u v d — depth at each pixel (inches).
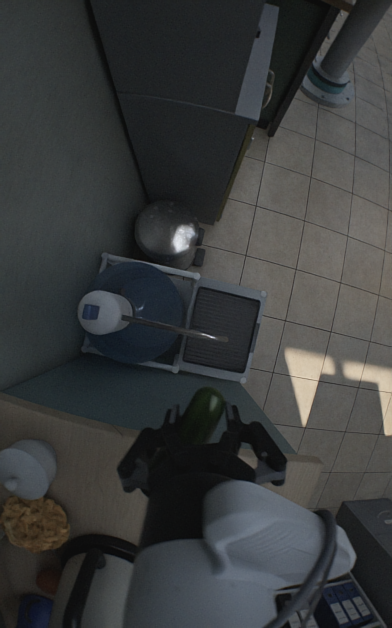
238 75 14.78
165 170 31.46
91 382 20.97
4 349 15.01
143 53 13.81
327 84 45.80
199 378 31.74
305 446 51.47
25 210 13.95
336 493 52.57
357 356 51.73
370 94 50.77
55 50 10.07
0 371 14.87
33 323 18.18
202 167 29.10
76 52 11.88
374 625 20.53
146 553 3.69
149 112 20.65
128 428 14.58
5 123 9.67
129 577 11.41
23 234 14.47
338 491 52.59
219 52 13.01
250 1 8.45
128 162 29.44
